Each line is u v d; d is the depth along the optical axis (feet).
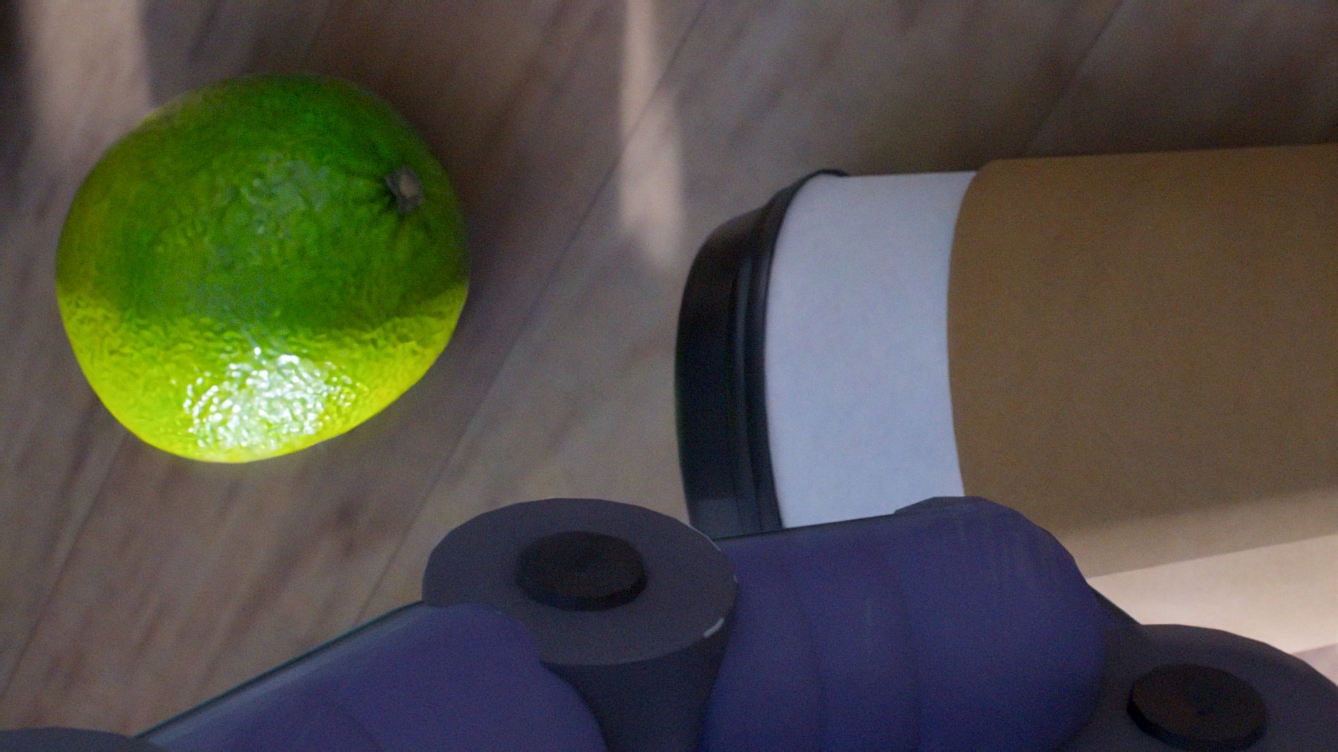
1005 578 0.353
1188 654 0.378
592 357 1.357
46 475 1.509
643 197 1.312
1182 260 1.066
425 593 0.340
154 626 1.525
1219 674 0.371
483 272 1.360
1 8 1.398
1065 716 0.356
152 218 1.231
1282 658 0.378
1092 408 1.059
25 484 1.517
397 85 1.335
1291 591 1.070
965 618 0.349
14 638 1.565
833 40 1.246
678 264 1.319
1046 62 1.215
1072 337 1.066
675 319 1.332
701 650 0.335
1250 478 1.049
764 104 1.270
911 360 1.085
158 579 1.511
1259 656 0.378
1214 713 0.365
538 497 1.401
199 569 1.498
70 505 1.512
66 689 1.567
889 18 1.232
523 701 0.324
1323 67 1.173
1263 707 0.365
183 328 1.231
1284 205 1.069
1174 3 1.184
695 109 1.284
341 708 0.317
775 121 1.272
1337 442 1.039
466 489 1.415
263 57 1.355
